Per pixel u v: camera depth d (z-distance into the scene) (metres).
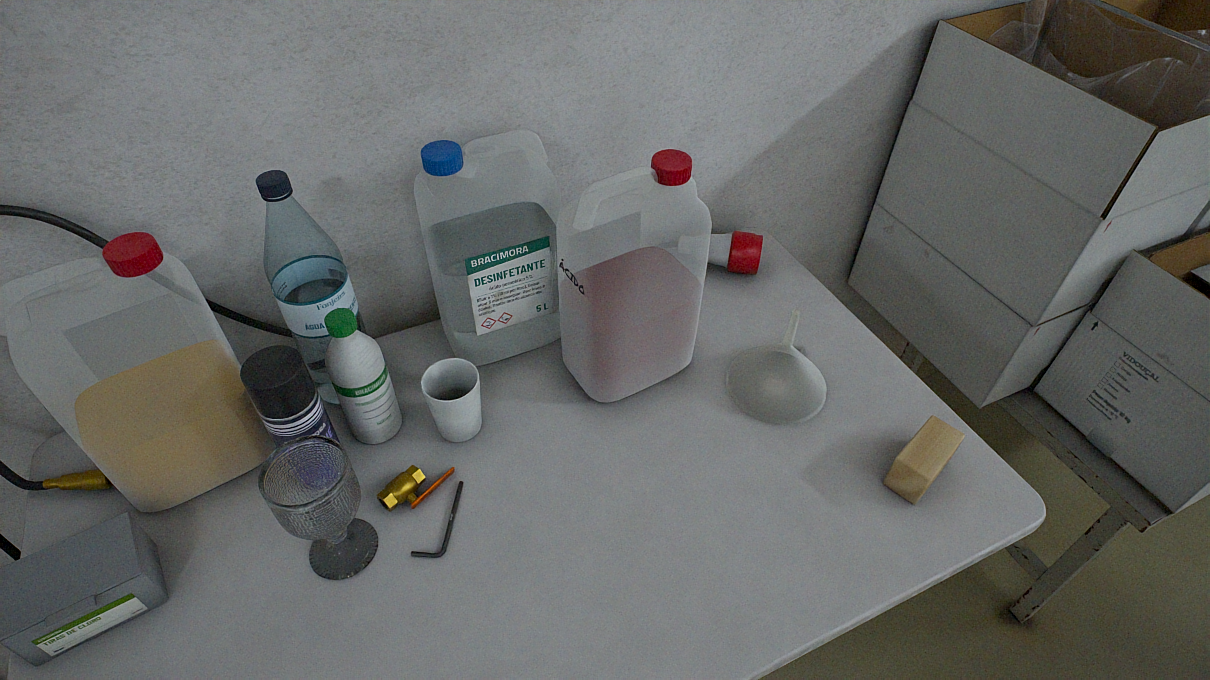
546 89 0.948
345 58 0.811
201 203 0.849
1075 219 1.039
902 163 1.306
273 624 0.758
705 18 0.982
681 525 0.845
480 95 0.913
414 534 0.833
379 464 0.901
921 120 1.237
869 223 1.441
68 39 0.689
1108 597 1.582
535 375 1.009
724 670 0.729
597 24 0.918
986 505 0.868
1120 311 1.143
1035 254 1.116
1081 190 1.018
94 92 0.727
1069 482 1.792
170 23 0.716
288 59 0.786
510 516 0.851
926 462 0.842
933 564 0.813
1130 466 1.208
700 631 0.757
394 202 0.961
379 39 0.814
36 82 0.700
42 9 0.665
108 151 0.769
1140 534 1.692
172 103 0.765
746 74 1.078
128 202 0.812
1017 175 1.102
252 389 0.736
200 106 0.779
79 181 0.776
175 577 0.794
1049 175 1.055
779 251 1.212
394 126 0.890
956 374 1.344
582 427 0.946
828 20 1.078
